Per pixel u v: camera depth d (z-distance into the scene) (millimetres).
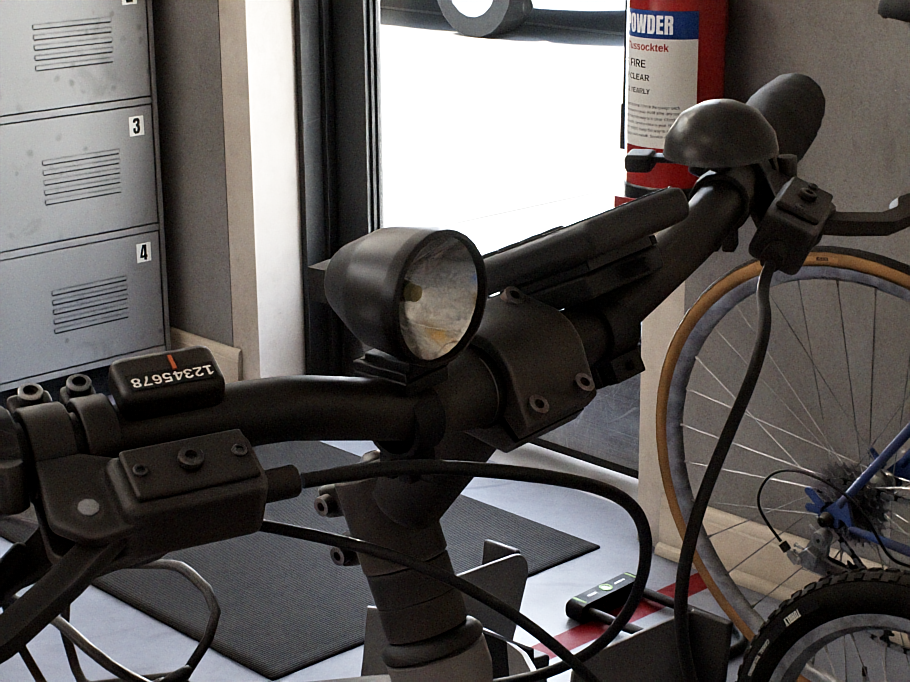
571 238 690
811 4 2660
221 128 3769
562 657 603
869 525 2276
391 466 588
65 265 3741
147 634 2800
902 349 2666
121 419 571
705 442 2979
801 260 780
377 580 756
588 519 3230
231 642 2760
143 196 3839
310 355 3907
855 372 2734
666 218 712
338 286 631
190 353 583
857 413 2747
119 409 572
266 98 3712
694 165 779
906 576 1889
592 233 684
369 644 2269
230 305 3872
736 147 774
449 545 3111
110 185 3777
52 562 549
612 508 3279
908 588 1877
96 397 572
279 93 3732
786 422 2849
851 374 2740
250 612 2861
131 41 3743
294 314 3878
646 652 2231
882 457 2266
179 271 3986
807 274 2324
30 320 3710
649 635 2229
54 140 3665
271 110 3727
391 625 759
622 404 3371
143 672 2678
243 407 586
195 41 3774
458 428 666
